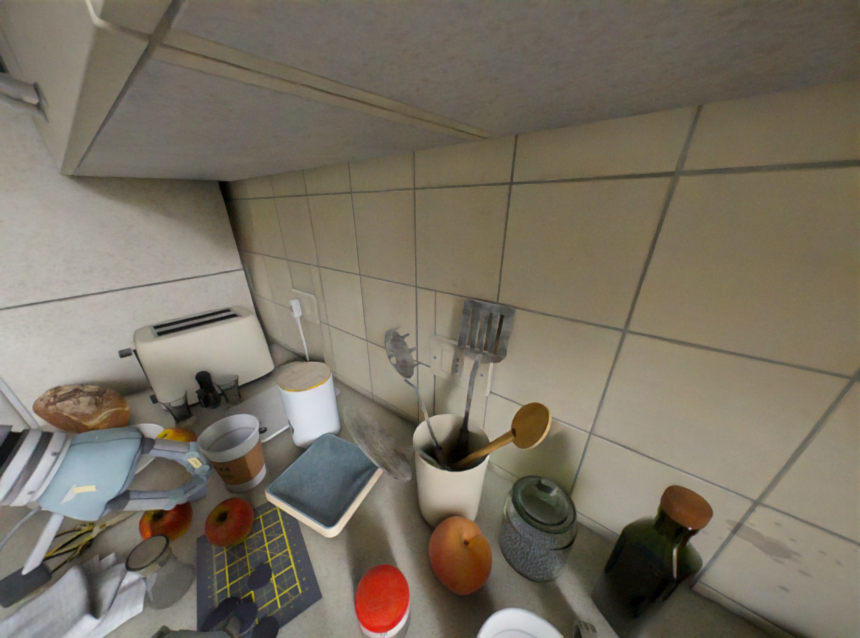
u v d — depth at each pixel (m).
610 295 0.312
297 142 0.330
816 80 0.183
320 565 0.394
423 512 0.441
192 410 0.700
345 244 0.582
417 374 0.577
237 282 0.912
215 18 0.110
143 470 0.543
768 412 0.263
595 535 0.422
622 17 0.114
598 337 0.335
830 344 0.227
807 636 0.303
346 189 0.525
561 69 0.159
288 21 0.112
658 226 0.269
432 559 0.356
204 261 0.831
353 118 0.242
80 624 0.320
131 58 0.139
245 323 0.740
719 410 0.286
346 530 0.436
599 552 0.402
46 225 0.606
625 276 0.298
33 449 0.235
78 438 0.263
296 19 0.111
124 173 0.583
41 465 0.235
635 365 0.320
